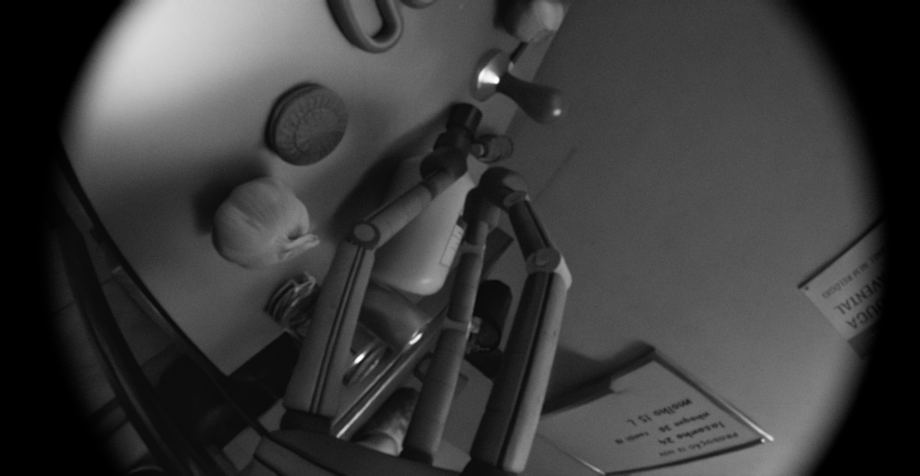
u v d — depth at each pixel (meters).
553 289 0.096
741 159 0.334
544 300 0.094
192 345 0.168
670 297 0.501
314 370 0.079
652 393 0.623
